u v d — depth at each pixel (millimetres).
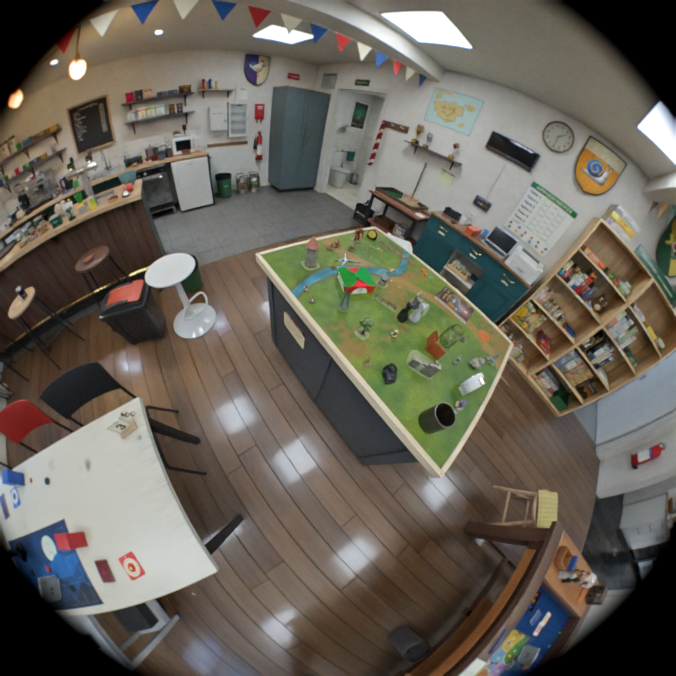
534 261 1687
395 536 1020
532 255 1719
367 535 1011
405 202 2459
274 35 1168
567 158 1032
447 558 923
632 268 891
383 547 969
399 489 1223
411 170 2463
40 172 835
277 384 1530
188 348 1531
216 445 1177
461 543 993
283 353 1545
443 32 640
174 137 2063
